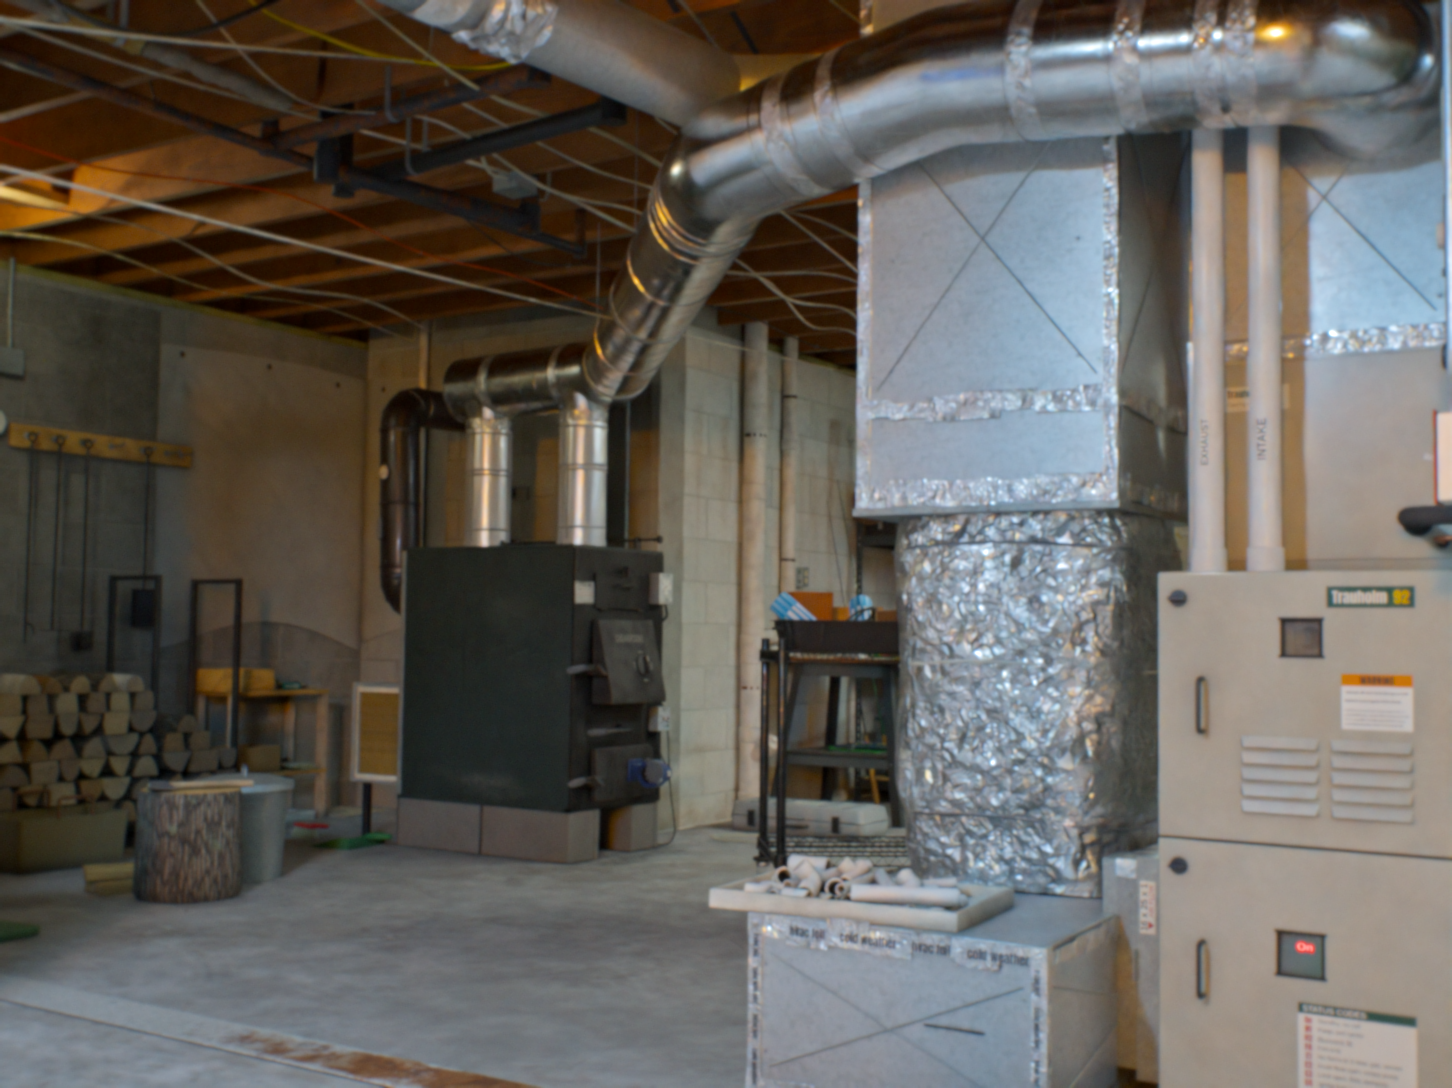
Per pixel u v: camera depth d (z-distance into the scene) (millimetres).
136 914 4921
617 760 6326
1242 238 3215
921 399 3451
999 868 3336
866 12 3570
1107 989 3015
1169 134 3585
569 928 4783
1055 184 3311
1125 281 3292
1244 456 3165
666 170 3674
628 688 6297
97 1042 3397
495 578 6391
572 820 6132
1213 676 2960
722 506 7620
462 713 6445
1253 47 2792
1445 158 2054
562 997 3875
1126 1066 3047
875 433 3508
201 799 5151
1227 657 2948
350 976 4079
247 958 4285
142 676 6981
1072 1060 2847
